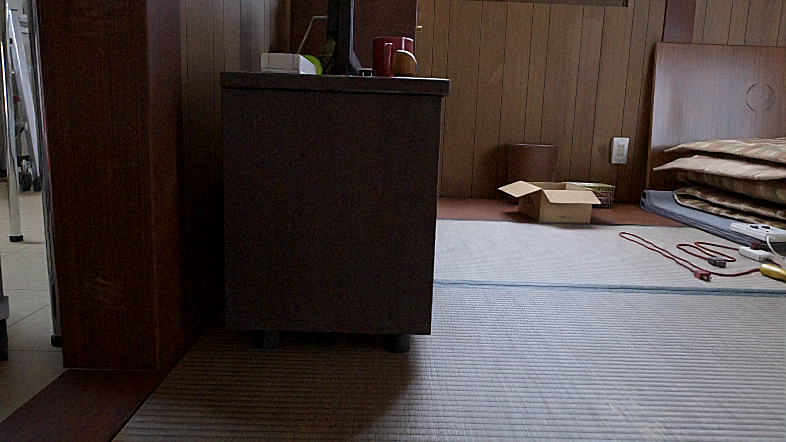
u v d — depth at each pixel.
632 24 2.697
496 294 1.261
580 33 2.701
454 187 2.815
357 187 0.850
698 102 2.704
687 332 1.069
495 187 2.818
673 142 2.715
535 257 1.621
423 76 2.724
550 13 2.684
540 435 0.698
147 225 0.795
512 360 0.915
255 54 1.403
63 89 0.763
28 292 1.162
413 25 1.874
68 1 0.745
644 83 2.743
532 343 0.989
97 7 0.746
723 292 1.338
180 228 0.899
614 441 0.691
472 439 0.684
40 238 1.637
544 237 1.910
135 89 0.764
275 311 0.881
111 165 0.781
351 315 0.884
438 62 2.714
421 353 0.930
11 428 0.672
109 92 0.765
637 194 2.833
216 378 0.817
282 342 0.954
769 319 1.159
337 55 1.364
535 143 2.750
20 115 3.381
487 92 2.741
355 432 0.690
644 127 2.778
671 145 2.716
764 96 2.707
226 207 0.853
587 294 1.285
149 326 0.820
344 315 0.883
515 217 2.288
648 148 2.729
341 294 0.878
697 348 0.992
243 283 0.873
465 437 0.688
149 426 0.687
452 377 0.847
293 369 0.855
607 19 2.691
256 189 0.849
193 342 0.942
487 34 2.696
